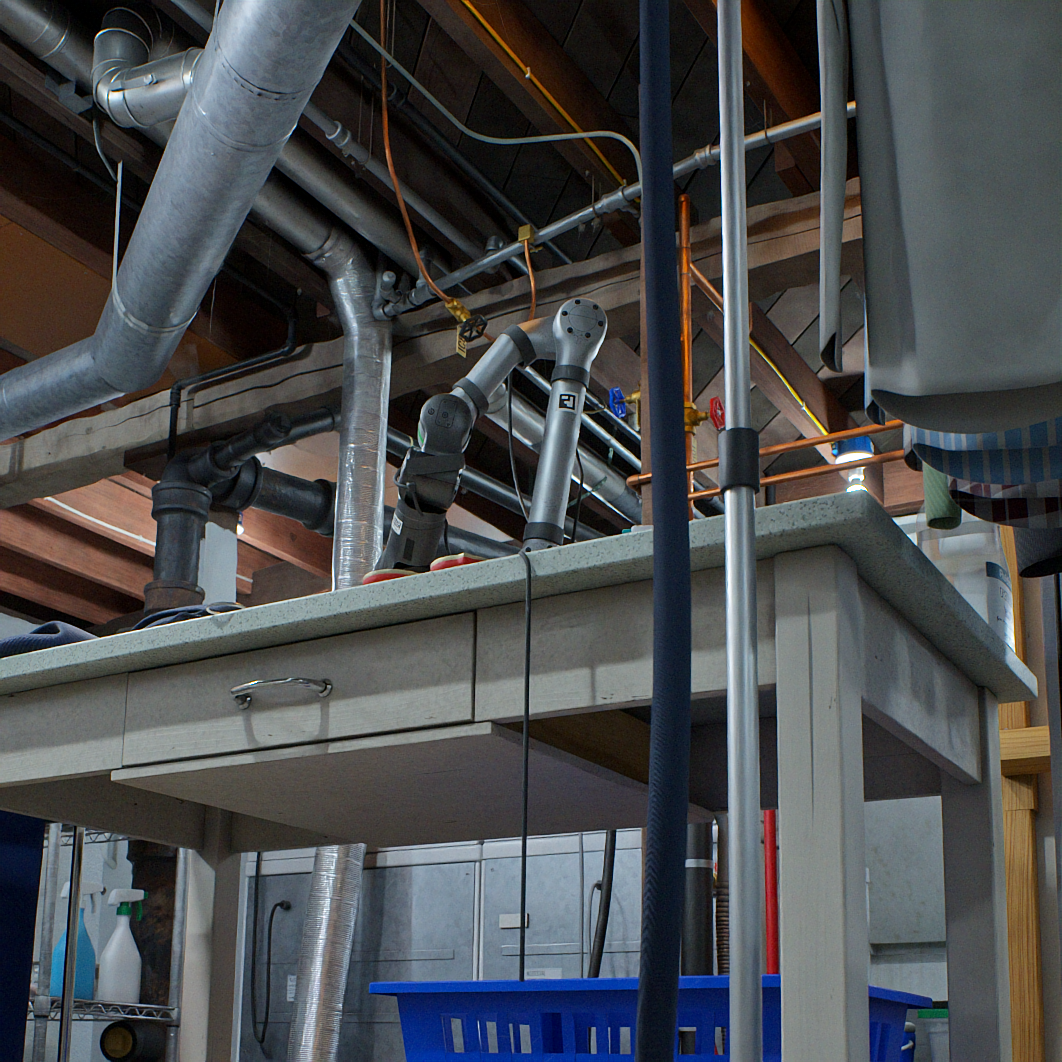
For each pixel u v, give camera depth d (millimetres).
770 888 2704
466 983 1569
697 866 2726
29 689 1888
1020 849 2452
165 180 2581
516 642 1488
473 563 1474
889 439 4750
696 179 3401
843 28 1286
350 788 1785
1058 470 1270
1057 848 1684
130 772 1762
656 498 952
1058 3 1174
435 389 4082
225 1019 2361
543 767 1639
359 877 3331
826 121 1252
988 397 1196
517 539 5210
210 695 1706
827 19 1271
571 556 1410
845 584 1319
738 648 1191
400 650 1565
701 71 3028
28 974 2273
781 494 5015
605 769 1694
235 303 3934
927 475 1553
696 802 1966
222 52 2201
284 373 3860
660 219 1067
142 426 4133
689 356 3005
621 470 5030
